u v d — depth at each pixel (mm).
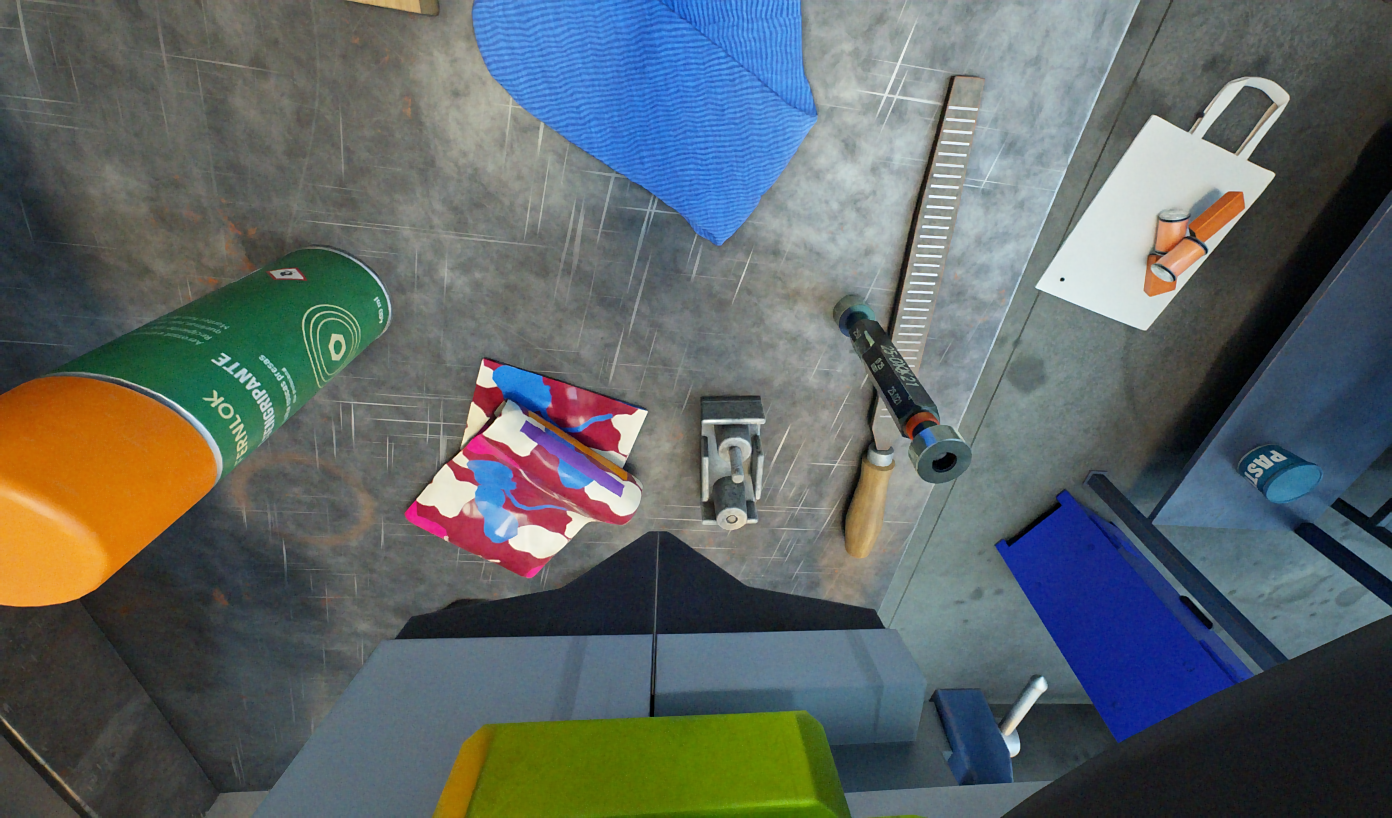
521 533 441
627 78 284
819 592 526
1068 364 1505
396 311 347
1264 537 1971
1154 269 1273
